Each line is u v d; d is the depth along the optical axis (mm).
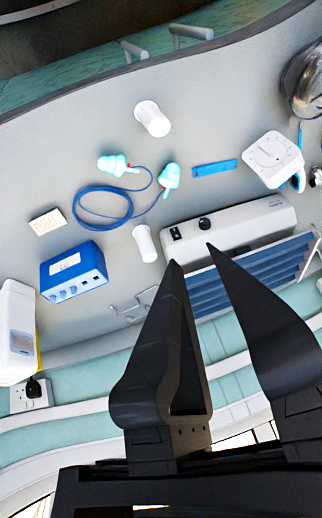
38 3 689
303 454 51
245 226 411
